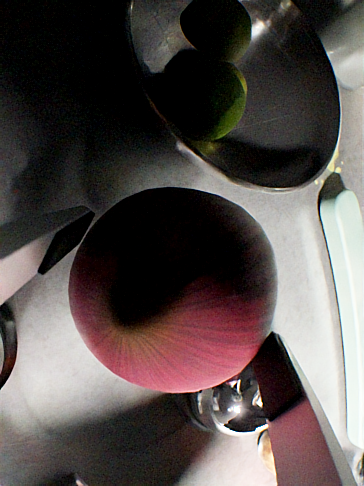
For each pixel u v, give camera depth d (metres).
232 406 0.163
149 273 0.078
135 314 0.076
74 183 0.179
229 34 0.131
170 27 0.158
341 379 0.223
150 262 0.079
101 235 0.093
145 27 0.151
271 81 0.167
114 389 0.198
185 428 0.209
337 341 0.216
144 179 0.182
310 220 0.198
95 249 0.093
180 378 0.085
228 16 0.125
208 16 0.129
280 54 0.155
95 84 0.171
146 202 0.087
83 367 0.194
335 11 0.175
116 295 0.082
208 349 0.077
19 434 0.197
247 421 0.162
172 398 0.204
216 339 0.076
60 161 0.176
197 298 0.074
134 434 0.205
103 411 0.200
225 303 0.073
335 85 0.135
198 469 0.216
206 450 0.214
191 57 0.171
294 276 0.202
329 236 0.191
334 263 0.195
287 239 0.197
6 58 0.164
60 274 0.185
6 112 0.169
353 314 0.192
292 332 0.208
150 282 0.078
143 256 0.080
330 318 0.212
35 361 0.191
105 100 0.173
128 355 0.088
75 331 0.191
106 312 0.086
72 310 0.107
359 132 0.193
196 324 0.075
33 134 0.172
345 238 0.179
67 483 0.195
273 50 0.156
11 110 0.169
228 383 0.166
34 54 0.165
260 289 0.073
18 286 0.071
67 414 0.198
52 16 0.162
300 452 0.055
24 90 0.168
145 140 0.179
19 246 0.057
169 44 0.164
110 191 0.181
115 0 0.163
